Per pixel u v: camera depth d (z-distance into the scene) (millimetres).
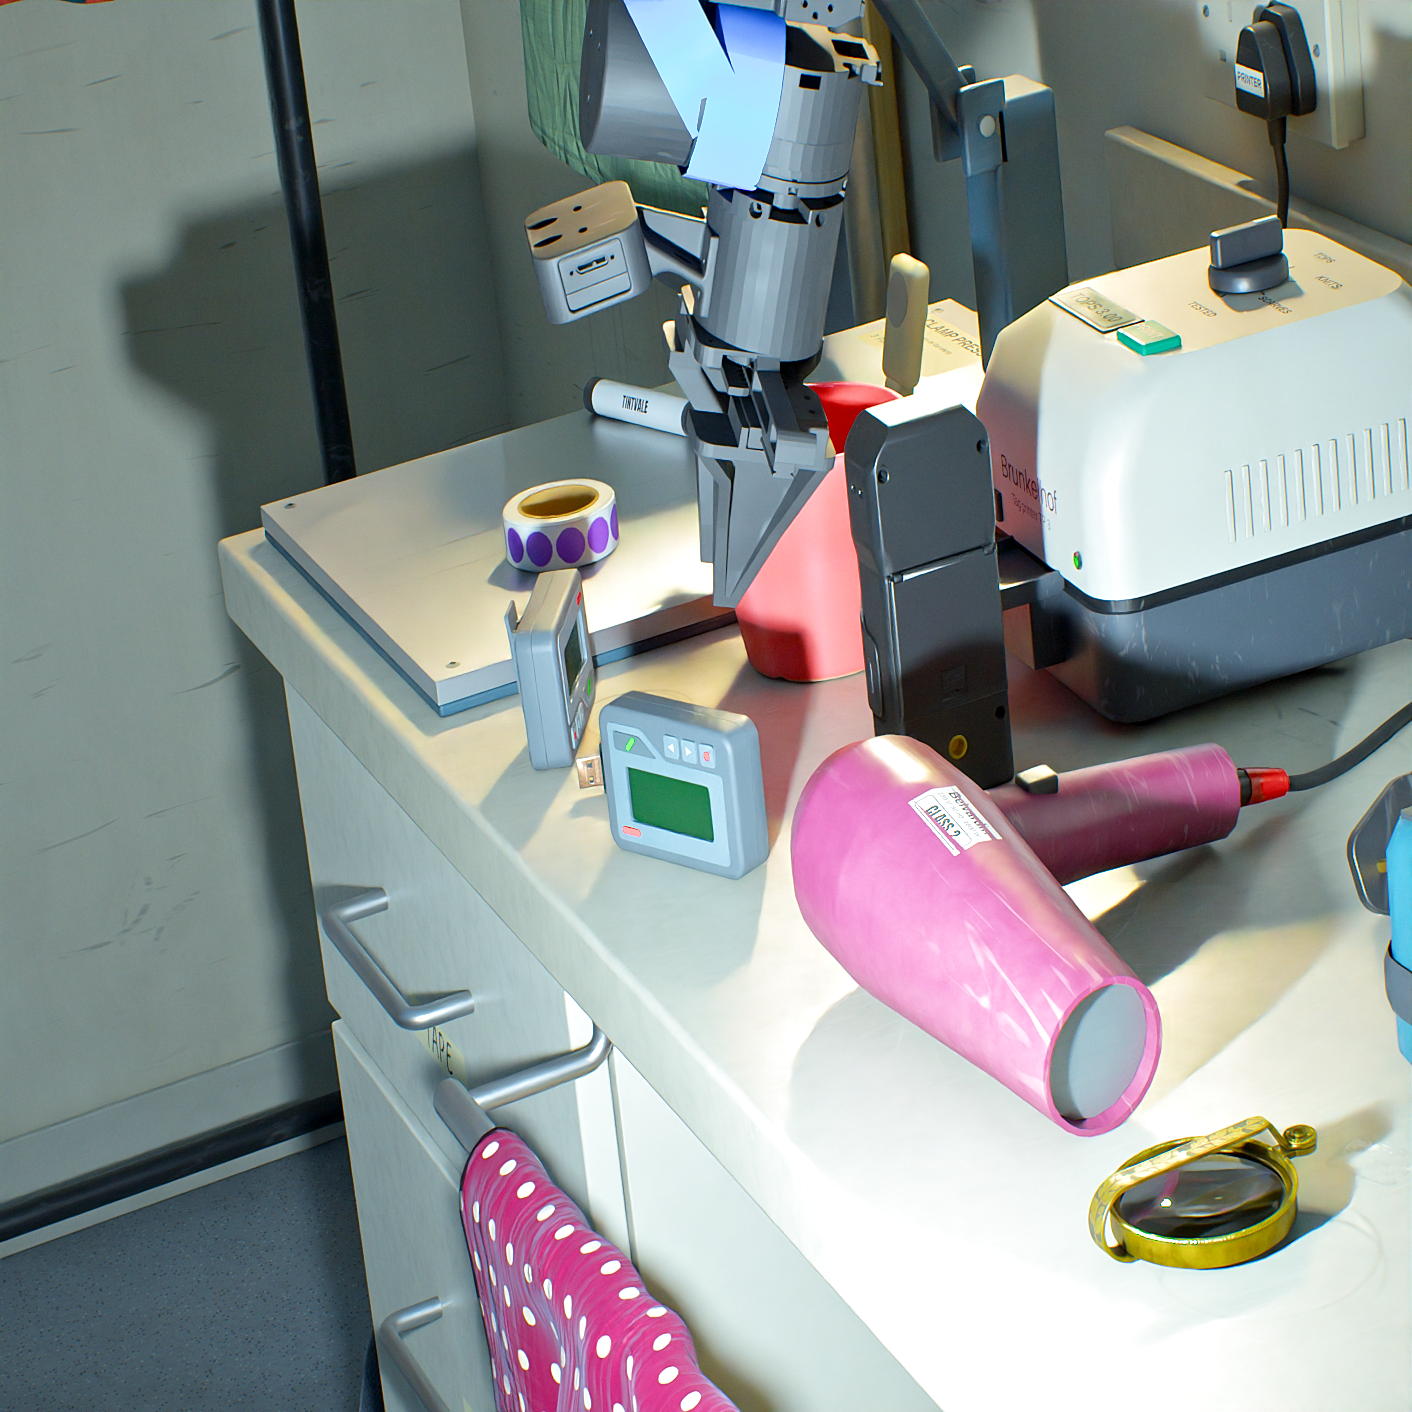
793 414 1657
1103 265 2512
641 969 1706
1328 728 1817
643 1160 1915
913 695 1779
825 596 1929
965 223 2694
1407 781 1628
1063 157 2535
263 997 3765
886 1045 1613
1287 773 1781
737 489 1713
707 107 1641
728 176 1662
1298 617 1848
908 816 1592
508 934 1951
